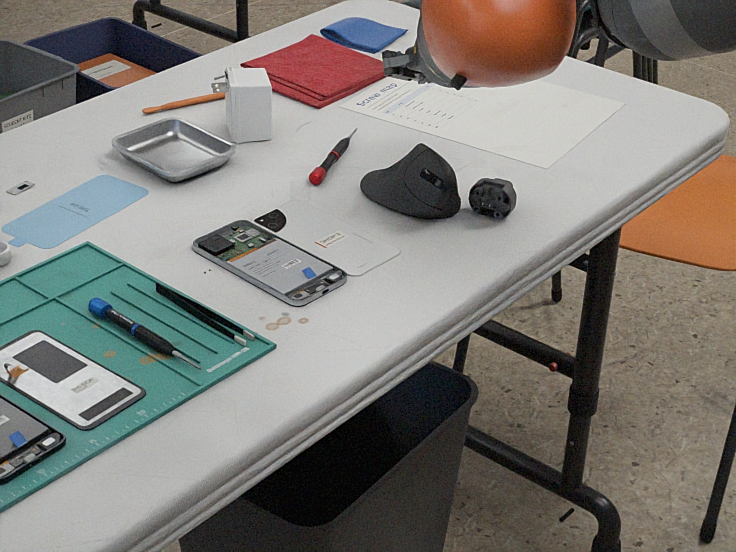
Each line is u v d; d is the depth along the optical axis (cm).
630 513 208.2
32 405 107.5
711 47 97.5
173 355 113.4
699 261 188.1
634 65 269.5
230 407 108.3
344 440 191.3
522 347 191.3
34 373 110.9
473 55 107.7
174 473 101.1
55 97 307.4
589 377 185.0
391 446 186.1
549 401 232.6
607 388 236.3
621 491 212.6
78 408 107.0
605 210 139.8
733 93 349.4
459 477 214.6
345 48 171.7
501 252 130.7
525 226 135.2
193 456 102.9
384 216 136.2
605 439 223.9
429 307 121.9
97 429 105.0
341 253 129.4
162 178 142.1
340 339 117.1
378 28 179.3
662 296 262.9
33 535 95.0
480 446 205.4
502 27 106.0
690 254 189.2
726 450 198.4
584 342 182.4
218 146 146.2
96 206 136.4
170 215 135.3
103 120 154.0
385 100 160.6
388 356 115.8
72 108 156.6
